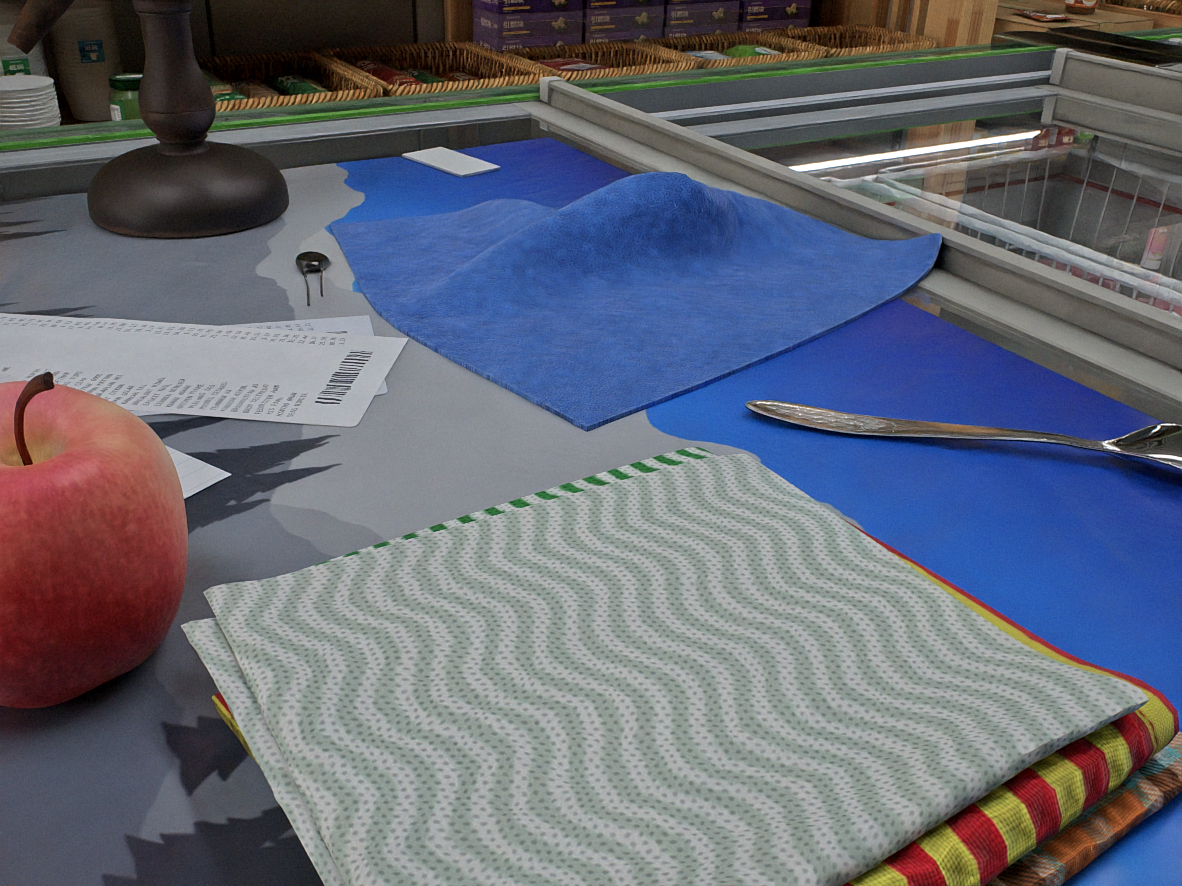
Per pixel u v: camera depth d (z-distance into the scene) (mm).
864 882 198
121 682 277
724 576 280
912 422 402
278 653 247
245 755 256
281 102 1810
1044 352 481
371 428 395
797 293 515
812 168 978
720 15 2476
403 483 363
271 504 350
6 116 1634
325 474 366
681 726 233
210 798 245
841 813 205
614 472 328
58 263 528
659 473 324
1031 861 225
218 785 248
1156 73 1017
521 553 286
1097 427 411
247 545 330
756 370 446
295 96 1821
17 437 254
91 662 257
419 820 208
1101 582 326
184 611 302
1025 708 232
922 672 250
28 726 262
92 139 714
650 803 214
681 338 466
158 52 556
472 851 202
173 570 268
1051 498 366
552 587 274
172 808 242
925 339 478
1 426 260
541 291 500
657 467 330
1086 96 1065
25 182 673
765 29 2553
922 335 482
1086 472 382
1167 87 1014
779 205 586
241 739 245
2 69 1712
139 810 241
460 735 228
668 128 727
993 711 233
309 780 215
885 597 274
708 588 275
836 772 220
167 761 254
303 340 456
